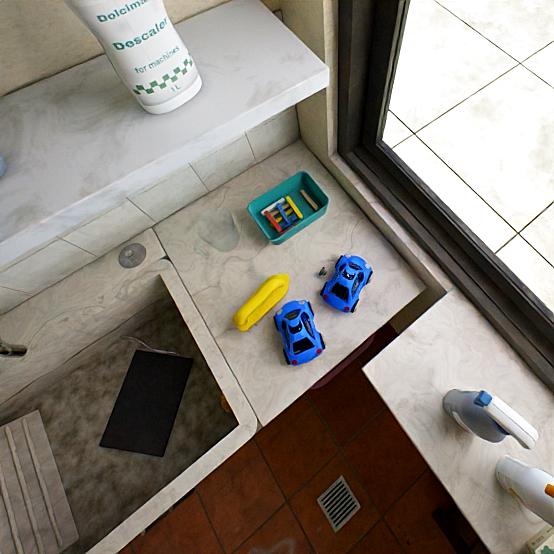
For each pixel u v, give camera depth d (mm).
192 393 1025
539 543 635
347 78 752
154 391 1017
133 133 513
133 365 1047
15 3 480
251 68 578
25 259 805
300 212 1035
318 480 1435
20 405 989
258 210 1024
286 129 1070
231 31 618
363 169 985
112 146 502
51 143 503
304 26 712
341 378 1606
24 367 872
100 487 923
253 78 568
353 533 1362
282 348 869
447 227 875
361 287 921
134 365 1047
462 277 849
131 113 530
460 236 846
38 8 499
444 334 820
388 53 683
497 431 577
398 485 1431
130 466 944
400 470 1454
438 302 854
